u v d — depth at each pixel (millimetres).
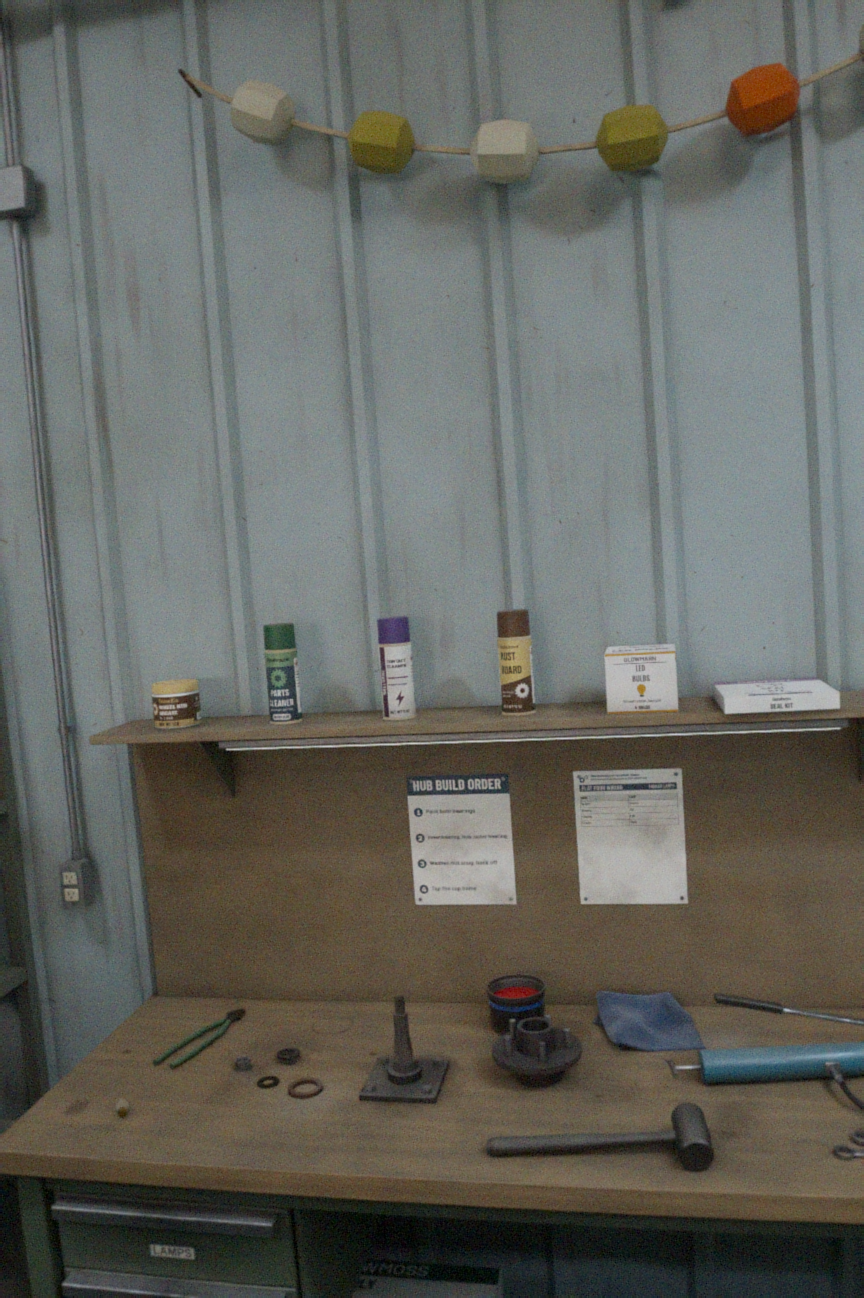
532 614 2158
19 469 2365
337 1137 1742
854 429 2005
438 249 2130
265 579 2272
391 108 2121
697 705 1991
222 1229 1696
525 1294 2315
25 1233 1804
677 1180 1554
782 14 1957
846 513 2023
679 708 1972
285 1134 1762
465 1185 1596
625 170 1968
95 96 2244
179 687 2153
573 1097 1817
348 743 2051
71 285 2297
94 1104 1903
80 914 2444
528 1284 2311
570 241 2077
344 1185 1637
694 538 2085
